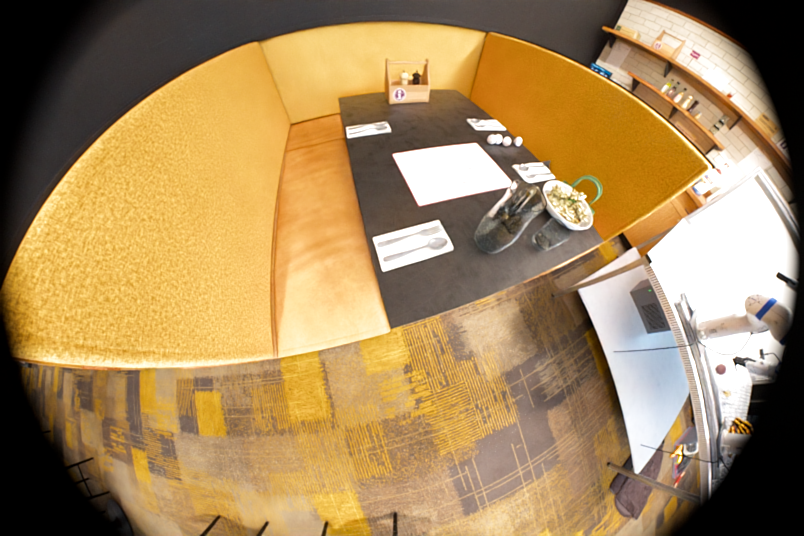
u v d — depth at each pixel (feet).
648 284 2.560
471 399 2.831
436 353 3.250
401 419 2.681
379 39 3.222
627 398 1.908
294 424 2.516
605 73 3.598
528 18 3.032
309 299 2.311
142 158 0.689
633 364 2.210
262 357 1.678
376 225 1.689
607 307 2.858
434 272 1.484
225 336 1.263
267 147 2.874
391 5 2.714
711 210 1.456
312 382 2.924
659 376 1.936
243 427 2.336
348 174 3.454
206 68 1.231
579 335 3.280
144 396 2.067
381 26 2.965
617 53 2.966
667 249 1.667
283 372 2.962
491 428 2.543
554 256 1.572
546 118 3.043
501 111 4.167
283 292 2.333
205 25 1.731
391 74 4.079
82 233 0.319
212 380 2.678
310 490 1.903
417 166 2.098
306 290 2.365
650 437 1.333
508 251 1.588
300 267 2.522
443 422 2.647
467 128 2.634
